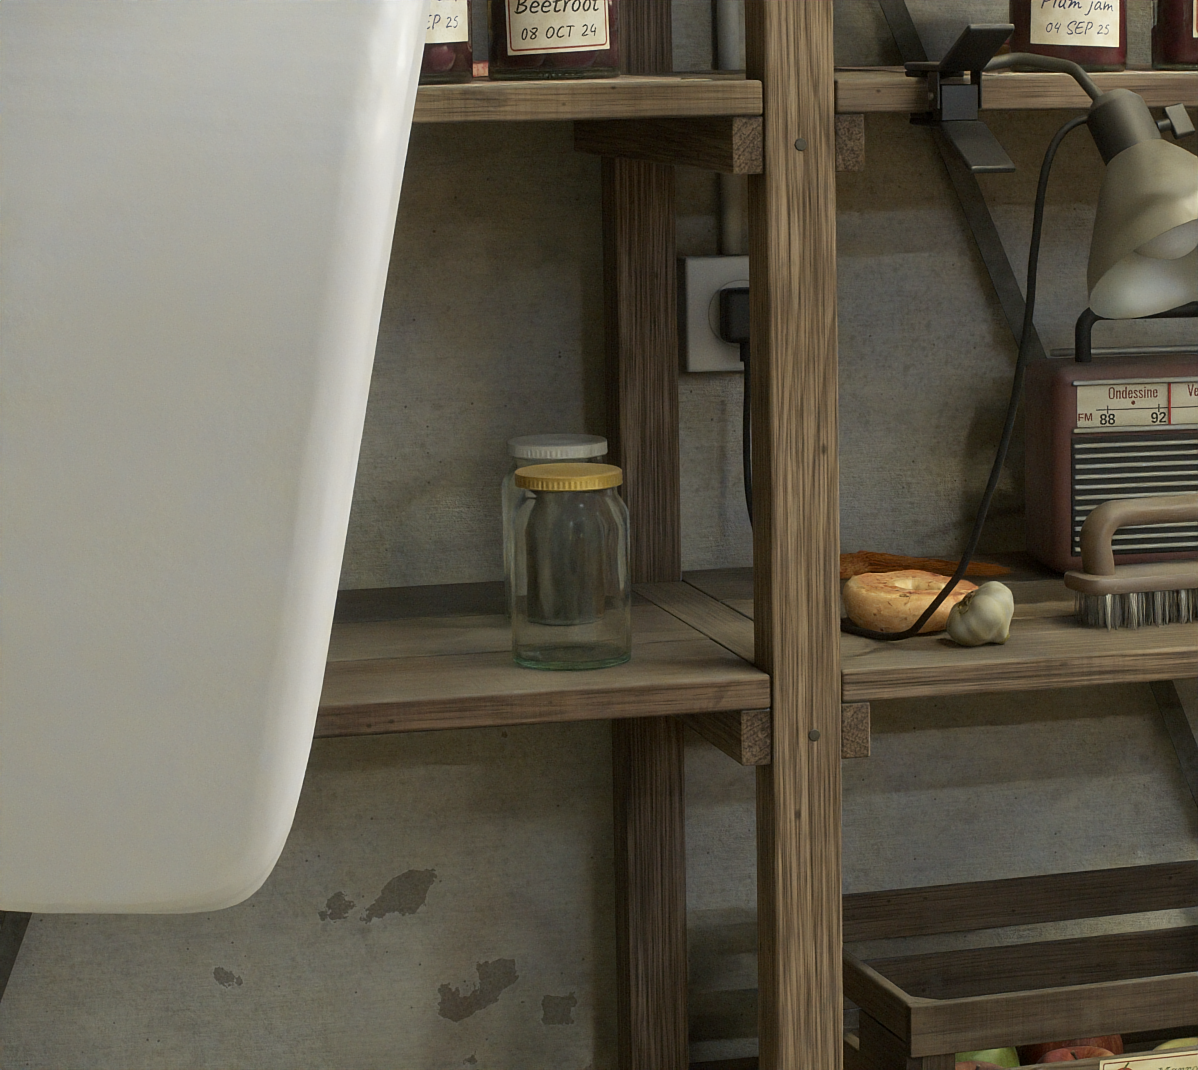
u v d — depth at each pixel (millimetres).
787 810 2239
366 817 2640
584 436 2448
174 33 240
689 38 2619
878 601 2349
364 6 242
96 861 261
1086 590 2353
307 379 242
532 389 2627
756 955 2731
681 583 2590
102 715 254
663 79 2211
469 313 2608
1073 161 2706
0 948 2566
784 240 2188
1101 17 2268
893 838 2746
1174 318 2745
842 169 2195
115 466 244
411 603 2522
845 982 2426
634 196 2555
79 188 237
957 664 2257
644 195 2557
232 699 254
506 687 2201
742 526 2681
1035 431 2592
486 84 2159
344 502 250
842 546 2703
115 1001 2613
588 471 2262
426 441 2613
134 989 2616
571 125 2607
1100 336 2732
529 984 2689
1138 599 2366
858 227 2671
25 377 240
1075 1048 2464
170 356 240
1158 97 2236
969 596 2306
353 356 243
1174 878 2670
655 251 2564
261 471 245
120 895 263
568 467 2283
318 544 248
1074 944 2654
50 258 237
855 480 2698
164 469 244
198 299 239
